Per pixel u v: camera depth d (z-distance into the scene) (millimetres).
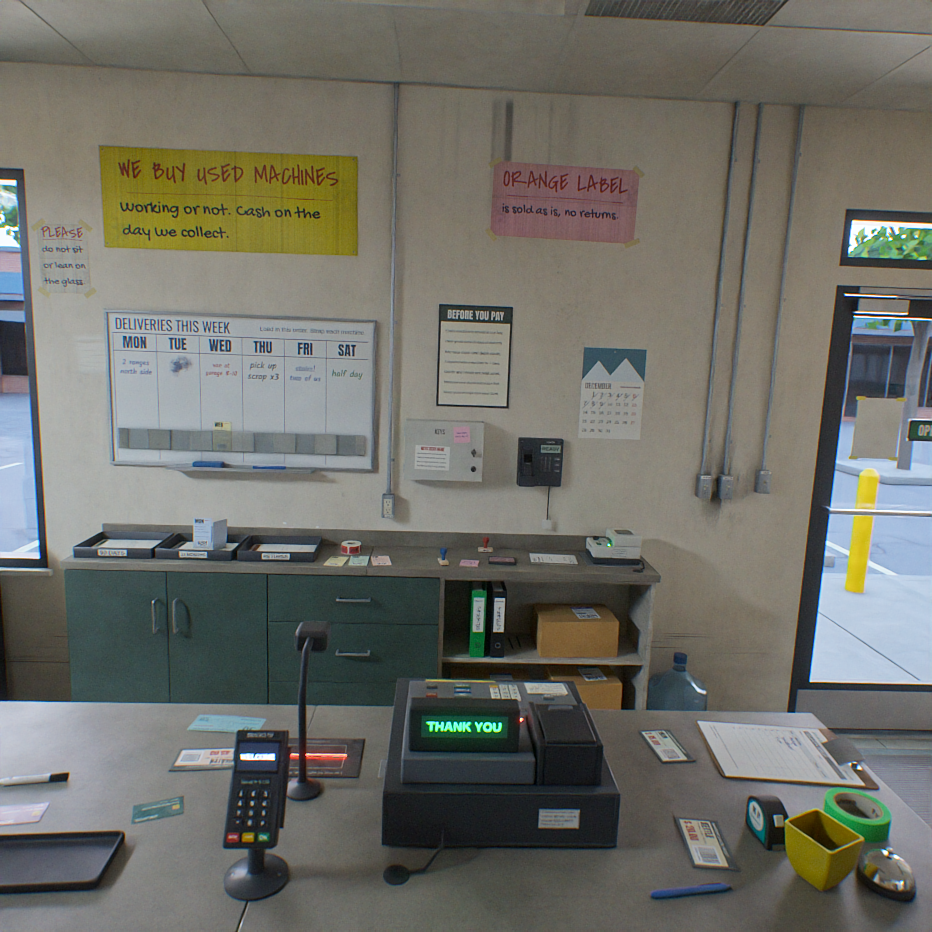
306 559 2838
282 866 1136
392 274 2929
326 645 1382
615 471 3130
